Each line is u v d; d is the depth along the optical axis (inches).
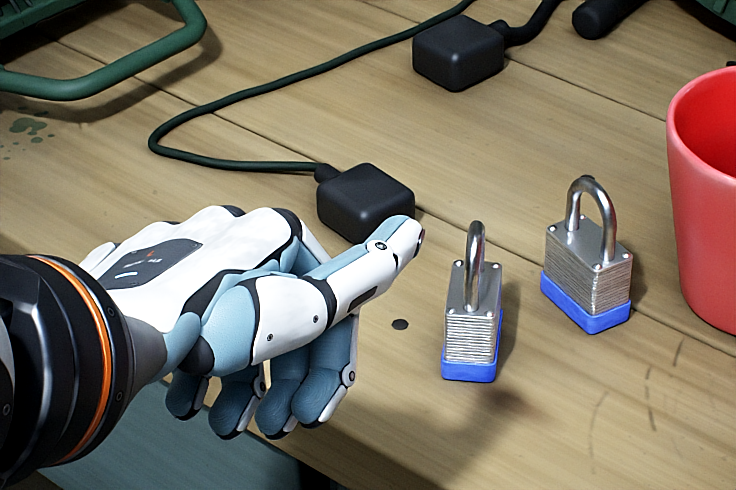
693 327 30.78
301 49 38.91
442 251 32.70
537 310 31.23
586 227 30.81
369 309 31.31
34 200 34.22
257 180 34.69
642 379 29.65
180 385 22.94
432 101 37.05
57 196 34.32
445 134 35.99
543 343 30.48
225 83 37.75
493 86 37.53
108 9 40.64
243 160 35.28
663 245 32.79
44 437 17.17
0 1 41.13
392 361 30.13
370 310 31.29
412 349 30.39
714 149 31.39
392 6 40.51
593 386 29.53
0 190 34.53
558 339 30.56
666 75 37.89
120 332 18.44
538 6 39.94
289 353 23.42
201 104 37.11
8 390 16.08
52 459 18.11
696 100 30.57
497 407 29.13
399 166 35.04
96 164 35.24
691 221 29.36
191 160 35.12
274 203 34.03
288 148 35.79
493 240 33.04
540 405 29.15
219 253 20.66
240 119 36.55
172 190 34.44
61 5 38.35
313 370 22.99
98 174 34.94
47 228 33.44
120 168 35.10
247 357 20.40
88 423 18.07
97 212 33.86
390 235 22.78
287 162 34.58
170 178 34.79
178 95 37.47
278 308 20.59
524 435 28.56
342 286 21.54
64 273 18.37
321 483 31.84
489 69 37.54
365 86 37.57
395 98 37.16
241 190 34.41
